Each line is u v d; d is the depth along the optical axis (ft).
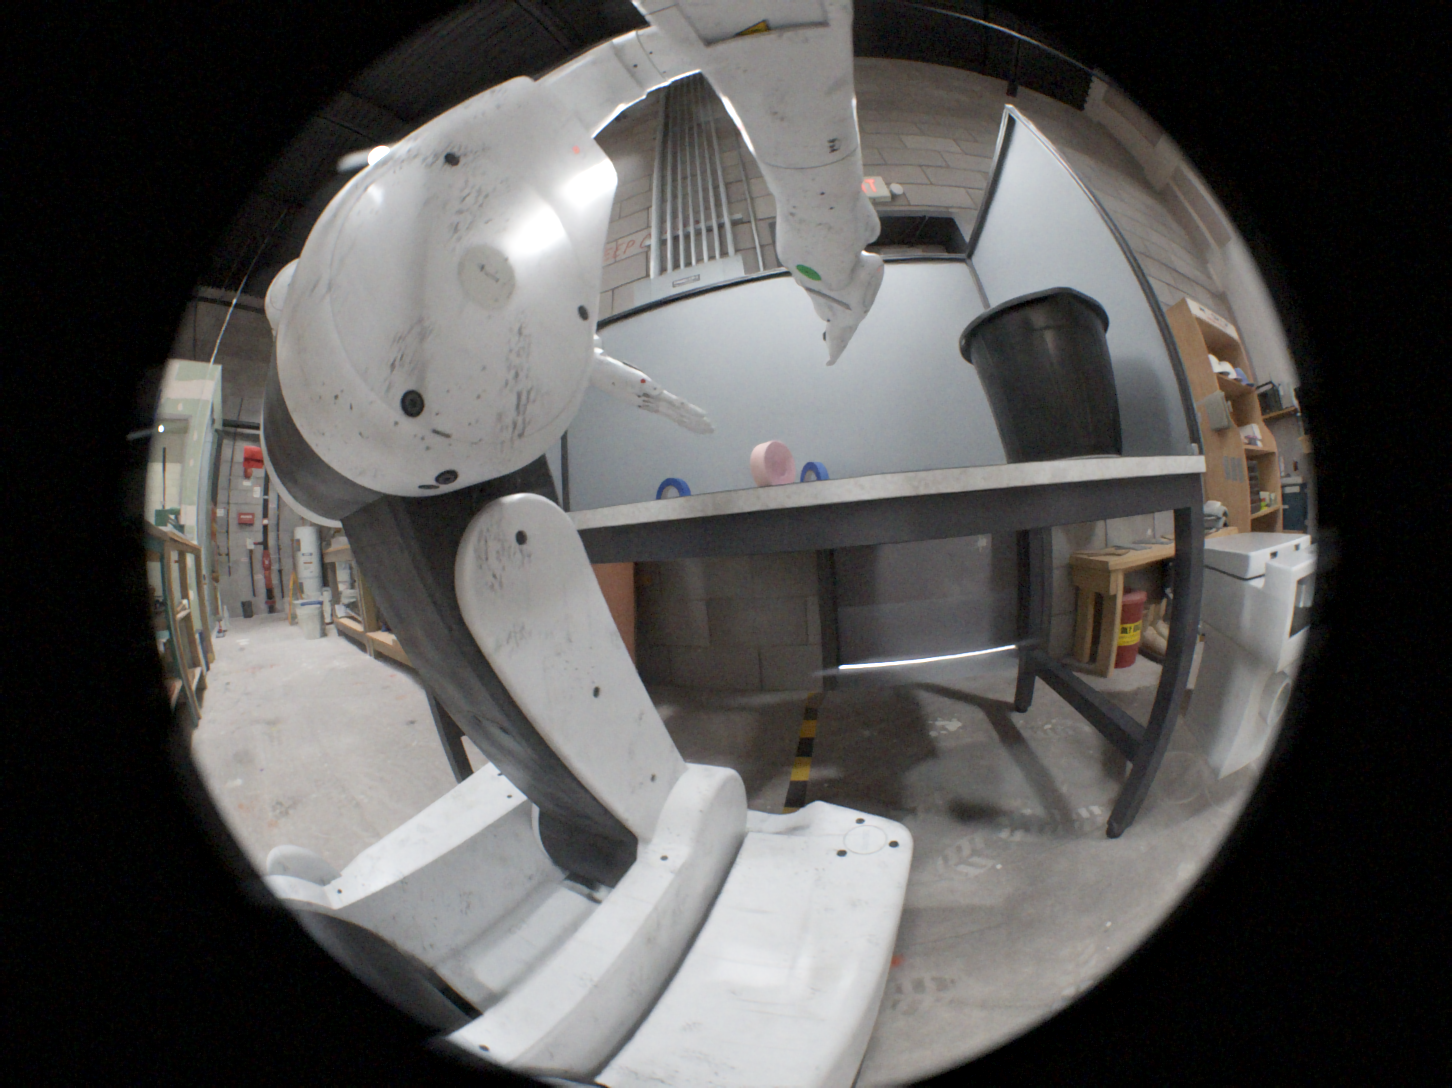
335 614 6.325
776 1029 0.175
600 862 0.666
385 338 0.204
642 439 4.190
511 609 0.472
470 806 0.874
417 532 0.364
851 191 0.626
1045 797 1.494
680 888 0.547
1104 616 2.794
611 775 0.611
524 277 0.373
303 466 0.242
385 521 0.352
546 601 0.545
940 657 4.748
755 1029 0.180
